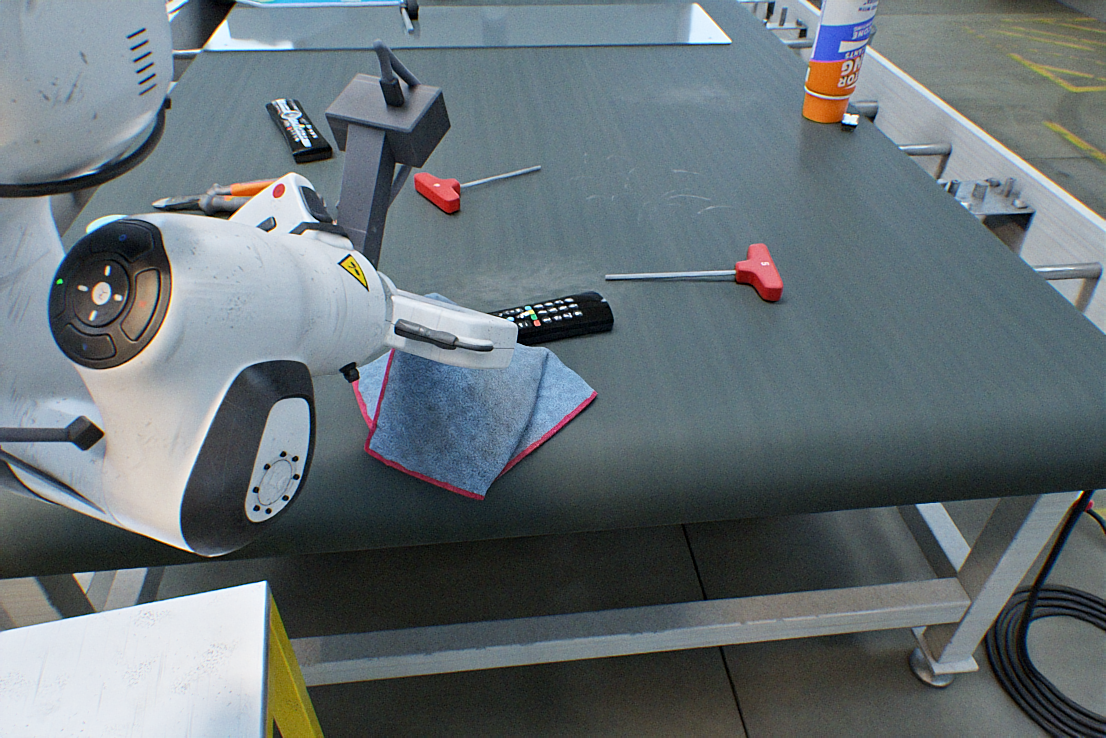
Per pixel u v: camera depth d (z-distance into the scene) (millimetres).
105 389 358
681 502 730
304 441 430
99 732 560
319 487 686
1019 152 3318
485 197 1080
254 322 386
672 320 861
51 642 614
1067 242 1105
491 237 995
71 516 666
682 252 975
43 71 255
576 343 826
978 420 756
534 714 1379
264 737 568
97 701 578
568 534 1690
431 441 677
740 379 784
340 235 501
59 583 1017
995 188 1217
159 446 372
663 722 1372
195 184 1094
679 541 1681
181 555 696
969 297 908
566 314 828
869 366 805
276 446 407
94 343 346
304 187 502
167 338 346
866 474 741
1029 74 4104
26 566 680
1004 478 764
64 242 966
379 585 1581
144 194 1068
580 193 1095
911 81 1482
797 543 1683
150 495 383
